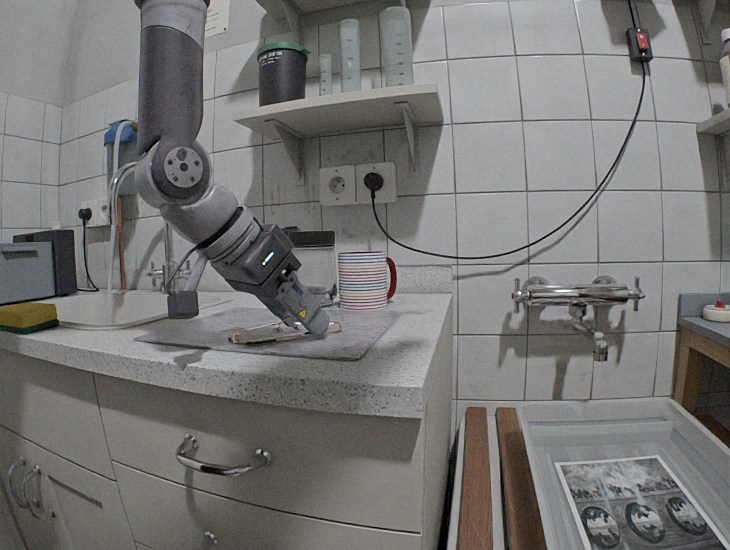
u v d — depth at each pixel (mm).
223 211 351
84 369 406
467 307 825
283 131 809
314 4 828
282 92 752
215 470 334
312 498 358
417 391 300
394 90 652
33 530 571
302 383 326
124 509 447
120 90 1045
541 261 778
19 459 516
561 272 769
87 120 1093
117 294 913
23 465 526
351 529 350
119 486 441
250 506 380
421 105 701
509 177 783
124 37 1035
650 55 653
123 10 1034
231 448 379
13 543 613
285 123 783
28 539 590
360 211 871
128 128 921
